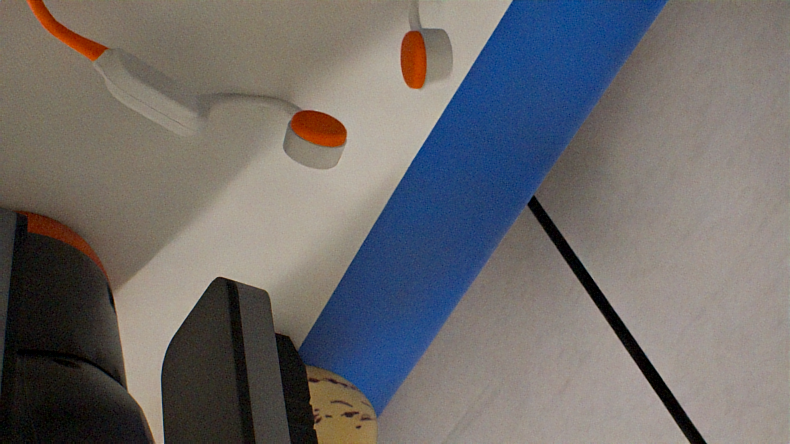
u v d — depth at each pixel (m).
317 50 0.384
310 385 0.462
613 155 0.600
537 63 0.440
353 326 0.506
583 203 0.614
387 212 0.463
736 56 0.540
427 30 0.357
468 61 0.418
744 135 0.529
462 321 0.685
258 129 0.397
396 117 0.424
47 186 0.371
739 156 0.530
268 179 0.417
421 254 0.492
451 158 0.457
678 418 0.448
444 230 0.488
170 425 0.140
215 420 0.128
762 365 0.501
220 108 0.383
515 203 0.498
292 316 0.479
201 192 0.406
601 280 0.594
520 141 0.469
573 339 0.605
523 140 0.470
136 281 0.423
